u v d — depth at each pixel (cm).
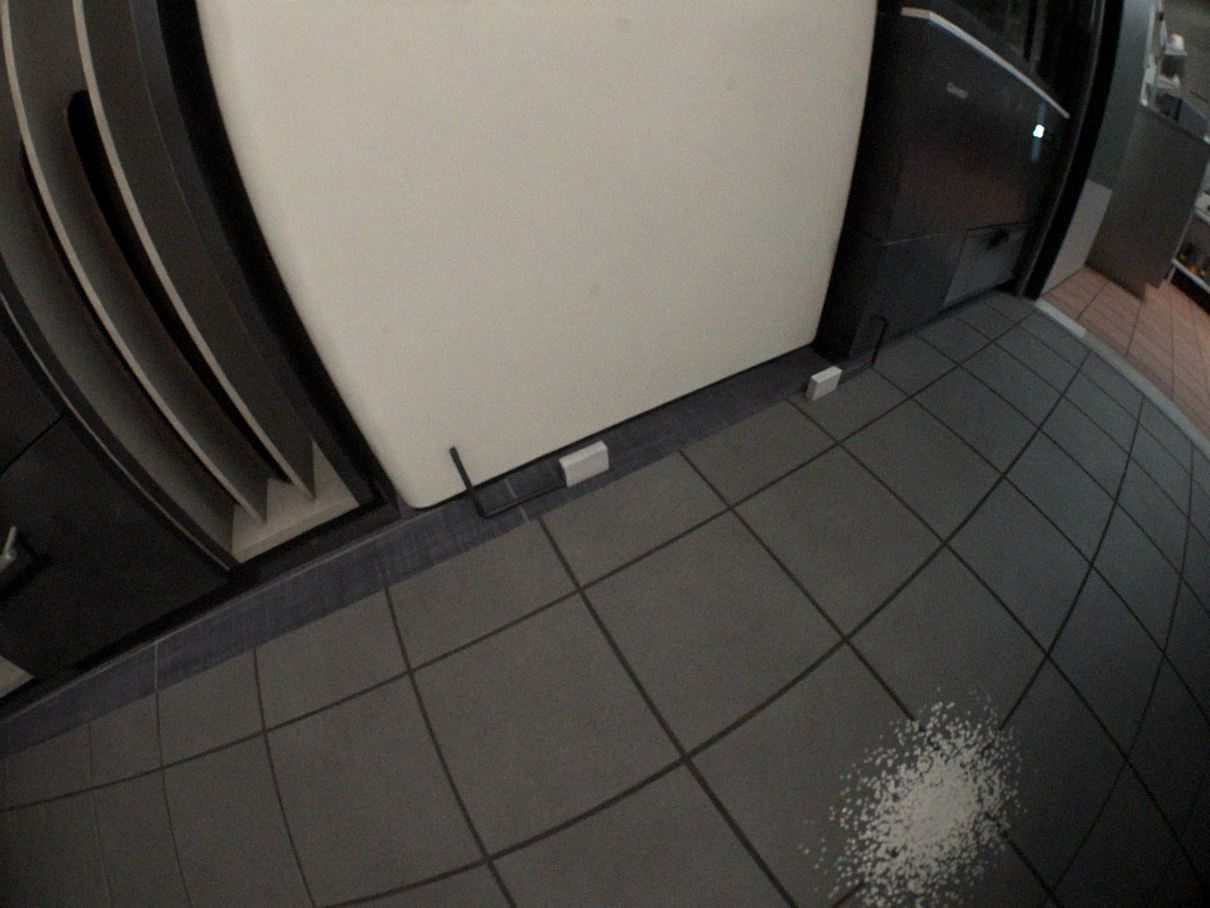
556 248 36.1
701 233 42.7
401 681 39.5
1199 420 62.5
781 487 55.0
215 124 19.0
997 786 28.0
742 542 50.0
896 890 23.7
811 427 61.9
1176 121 60.2
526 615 45.0
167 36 9.5
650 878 27.6
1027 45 36.3
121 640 34.8
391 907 24.0
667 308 47.4
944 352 75.4
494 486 56.4
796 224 48.2
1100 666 33.1
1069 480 52.9
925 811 28.3
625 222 37.7
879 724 35.1
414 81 21.3
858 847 27.4
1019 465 55.6
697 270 45.8
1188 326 110.5
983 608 41.5
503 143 27.7
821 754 34.0
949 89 36.9
